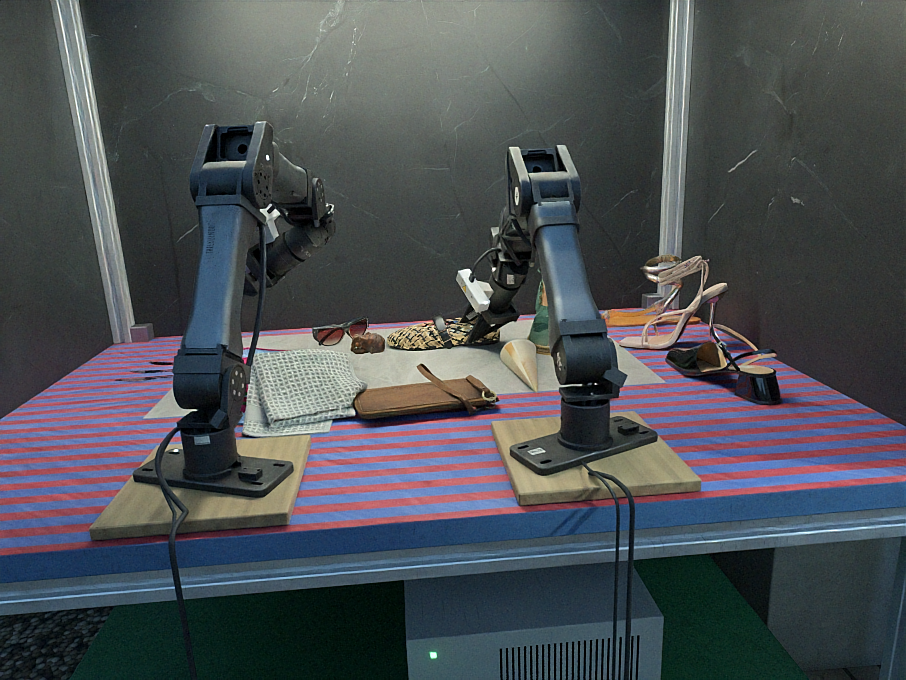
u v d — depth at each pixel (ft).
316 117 4.745
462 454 2.839
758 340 4.080
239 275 2.681
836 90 3.231
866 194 3.071
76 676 3.970
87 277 4.575
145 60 4.556
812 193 3.465
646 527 2.417
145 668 4.009
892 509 2.524
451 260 5.098
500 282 4.066
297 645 4.145
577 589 3.761
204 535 2.301
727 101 4.271
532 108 4.851
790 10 3.554
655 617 3.511
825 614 4.628
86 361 4.484
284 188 3.256
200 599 4.629
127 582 2.376
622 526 2.407
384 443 2.984
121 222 4.824
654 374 3.730
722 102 4.336
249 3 4.516
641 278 5.263
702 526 2.474
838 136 3.237
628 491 2.317
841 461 2.628
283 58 4.624
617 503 2.287
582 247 5.157
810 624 4.643
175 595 2.368
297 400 3.297
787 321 3.762
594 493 2.406
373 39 4.640
